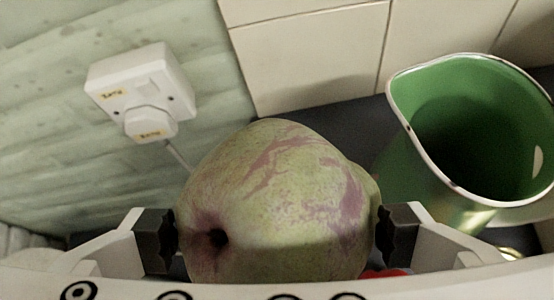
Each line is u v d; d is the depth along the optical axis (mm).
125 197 598
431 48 329
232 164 96
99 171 485
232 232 88
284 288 61
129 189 565
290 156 95
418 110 220
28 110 323
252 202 87
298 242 86
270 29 277
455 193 159
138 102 286
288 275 86
